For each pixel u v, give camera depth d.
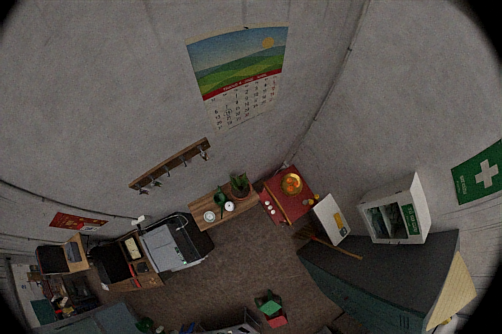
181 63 0.274
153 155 0.490
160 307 1.159
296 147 1.348
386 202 0.427
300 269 1.478
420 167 0.273
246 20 0.237
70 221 0.337
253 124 0.706
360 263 0.546
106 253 0.703
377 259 0.442
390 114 0.369
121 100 0.246
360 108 0.526
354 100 0.537
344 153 0.793
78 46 0.067
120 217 0.677
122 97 0.242
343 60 0.439
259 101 0.568
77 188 0.295
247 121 0.651
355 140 0.658
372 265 0.436
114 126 0.284
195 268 1.530
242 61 0.357
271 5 0.207
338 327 0.683
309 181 1.413
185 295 1.328
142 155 0.451
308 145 1.150
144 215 0.892
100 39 0.096
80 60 0.092
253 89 0.489
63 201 0.251
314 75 0.577
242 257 1.601
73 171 0.244
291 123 0.940
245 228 1.751
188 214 1.494
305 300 1.239
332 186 1.067
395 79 0.261
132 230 1.043
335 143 0.837
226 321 1.137
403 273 0.186
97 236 0.698
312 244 1.452
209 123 0.532
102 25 0.076
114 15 0.077
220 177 1.089
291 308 1.201
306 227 1.619
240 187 1.149
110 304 0.676
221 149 0.748
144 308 1.082
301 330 0.939
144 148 0.432
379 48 0.243
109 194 0.472
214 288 1.408
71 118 0.156
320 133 0.937
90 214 0.455
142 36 0.157
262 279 1.459
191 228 1.324
